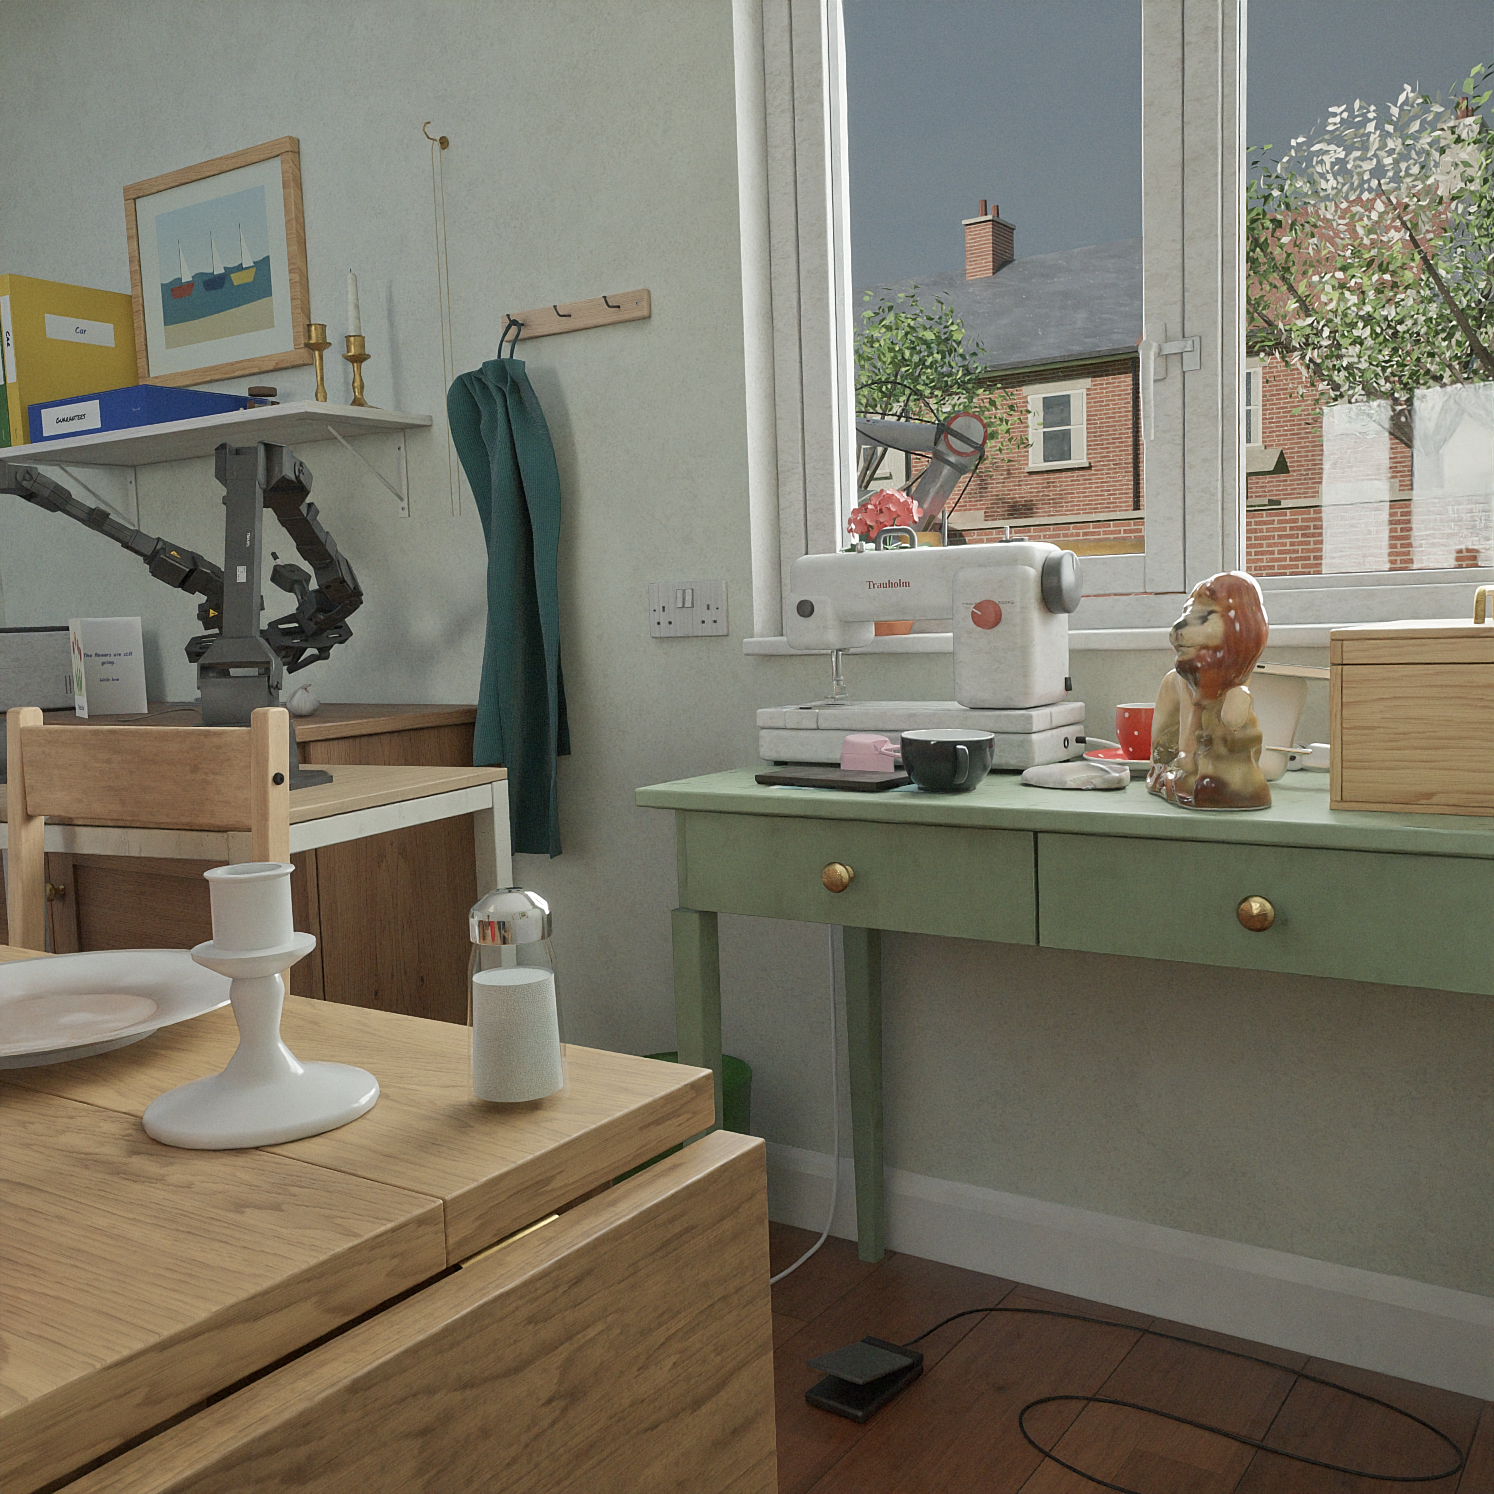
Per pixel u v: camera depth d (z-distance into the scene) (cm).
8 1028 71.8
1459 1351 174.7
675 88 221.4
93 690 261.9
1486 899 126.4
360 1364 45.0
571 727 244.9
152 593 305.5
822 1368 174.9
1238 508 190.1
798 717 190.6
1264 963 137.4
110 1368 40.6
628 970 242.9
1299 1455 163.5
